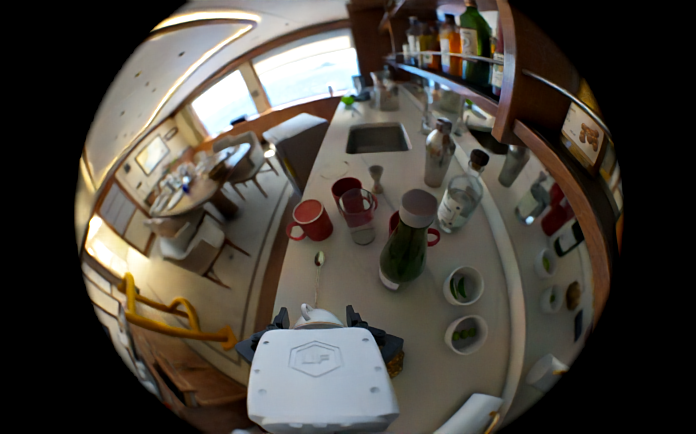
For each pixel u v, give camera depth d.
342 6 0.741
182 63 0.534
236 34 0.686
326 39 1.615
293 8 0.581
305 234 0.447
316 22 1.196
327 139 0.815
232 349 0.917
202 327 1.040
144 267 1.733
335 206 0.523
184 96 1.775
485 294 0.279
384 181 0.554
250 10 0.345
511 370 0.109
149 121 1.174
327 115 2.685
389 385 0.060
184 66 0.629
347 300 0.347
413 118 0.844
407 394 0.178
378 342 0.134
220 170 1.206
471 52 0.165
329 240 0.453
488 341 0.205
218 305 1.213
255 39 1.121
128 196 1.355
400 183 0.536
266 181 2.282
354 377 0.068
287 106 2.504
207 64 1.064
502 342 0.186
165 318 1.039
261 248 1.575
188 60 0.573
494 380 0.122
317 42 1.659
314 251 0.440
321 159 0.703
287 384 0.056
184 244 1.106
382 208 0.487
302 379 0.063
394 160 0.615
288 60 1.918
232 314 1.152
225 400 0.305
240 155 1.391
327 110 2.599
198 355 0.781
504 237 0.308
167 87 0.750
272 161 2.625
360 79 1.375
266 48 1.553
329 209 0.520
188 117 2.422
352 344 0.104
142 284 1.437
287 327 0.164
